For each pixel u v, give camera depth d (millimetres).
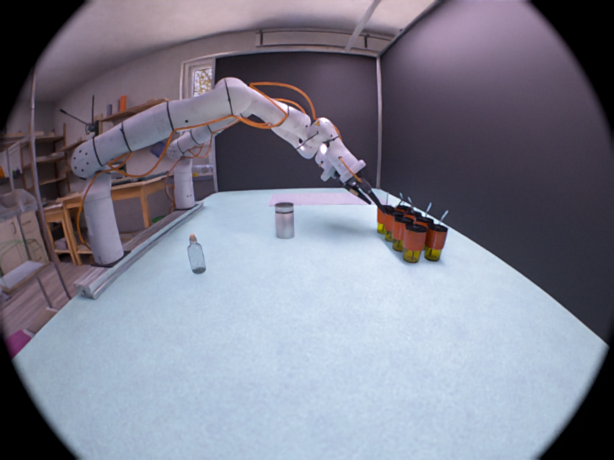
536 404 145
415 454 152
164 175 2056
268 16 1494
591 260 229
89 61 1212
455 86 675
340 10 1398
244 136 1539
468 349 288
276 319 397
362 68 1395
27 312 906
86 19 629
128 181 1645
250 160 1604
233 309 419
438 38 663
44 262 719
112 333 304
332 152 697
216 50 1809
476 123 617
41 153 1592
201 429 186
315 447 179
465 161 724
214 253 657
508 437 125
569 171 282
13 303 907
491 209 611
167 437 162
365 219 966
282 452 172
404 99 1134
